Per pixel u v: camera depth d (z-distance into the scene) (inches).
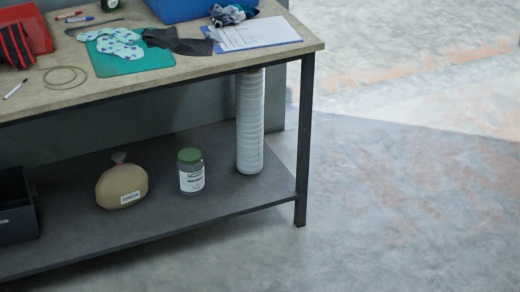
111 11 122.57
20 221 117.27
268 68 149.08
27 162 137.13
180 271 125.56
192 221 124.60
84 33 115.61
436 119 162.55
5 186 125.59
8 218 116.13
